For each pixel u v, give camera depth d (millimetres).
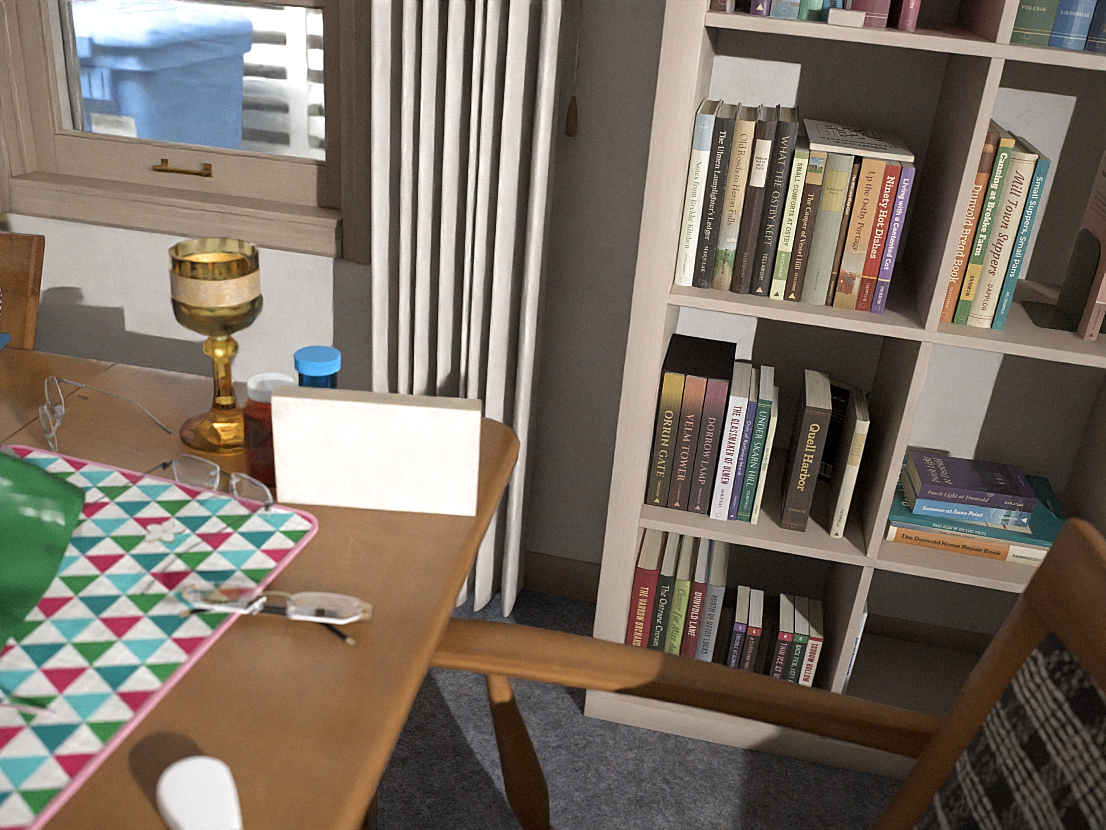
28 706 635
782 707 800
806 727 804
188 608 737
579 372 1825
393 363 1792
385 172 1611
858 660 1837
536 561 2010
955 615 1876
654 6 1534
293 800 591
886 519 1452
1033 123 1491
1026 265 1581
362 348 1898
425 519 878
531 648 830
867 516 1532
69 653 683
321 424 845
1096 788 602
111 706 642
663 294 1374
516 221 1625
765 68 1539
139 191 1860
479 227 1590
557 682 821
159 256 1906
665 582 1627
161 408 1025
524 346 1653
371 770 620
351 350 1905
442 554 832
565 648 833
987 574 1467
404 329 1698
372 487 875
